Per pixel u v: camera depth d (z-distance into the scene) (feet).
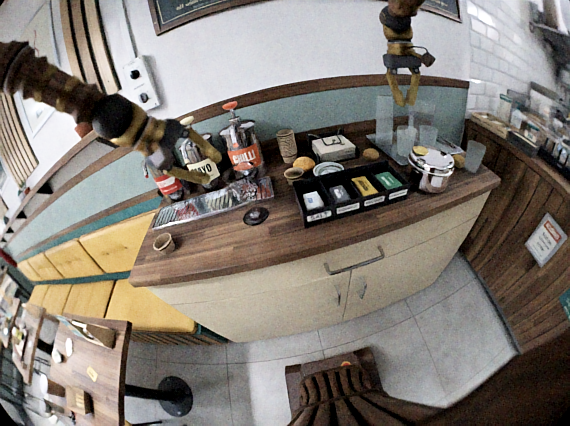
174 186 2.039
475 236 2.998
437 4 1.239
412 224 1.552
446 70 1.999
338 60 1.934
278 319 2.418
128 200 2.537
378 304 2.907
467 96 2.288
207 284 1.596
